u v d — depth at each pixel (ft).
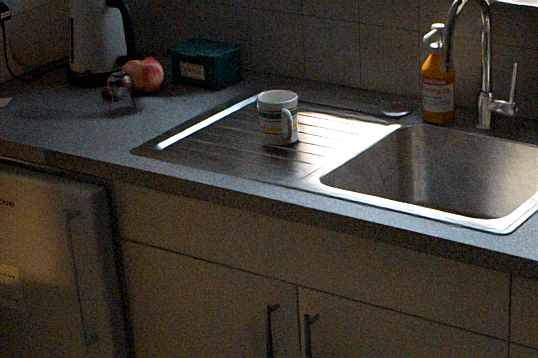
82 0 9.616
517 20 8.657
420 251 7.450
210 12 10.044
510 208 8.772
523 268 7.118
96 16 9.659
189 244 8.583
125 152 8.646
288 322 8.415
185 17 10.202
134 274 9.012
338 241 7.878
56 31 10.434
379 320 7.988
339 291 8.057
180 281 8.791
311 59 9.733
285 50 9.825
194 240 8.541
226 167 8.319
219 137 8.851
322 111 9.227
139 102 9.519
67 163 8.728
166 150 8.680
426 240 7.391
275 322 8.479
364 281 7.911
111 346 9.206
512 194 8.721
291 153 8.544
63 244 8.977
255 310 8.528
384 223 7.516
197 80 9.718
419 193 9.097
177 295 8.870
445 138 8.831
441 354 7.843
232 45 9.734
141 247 8.849
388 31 9.252
